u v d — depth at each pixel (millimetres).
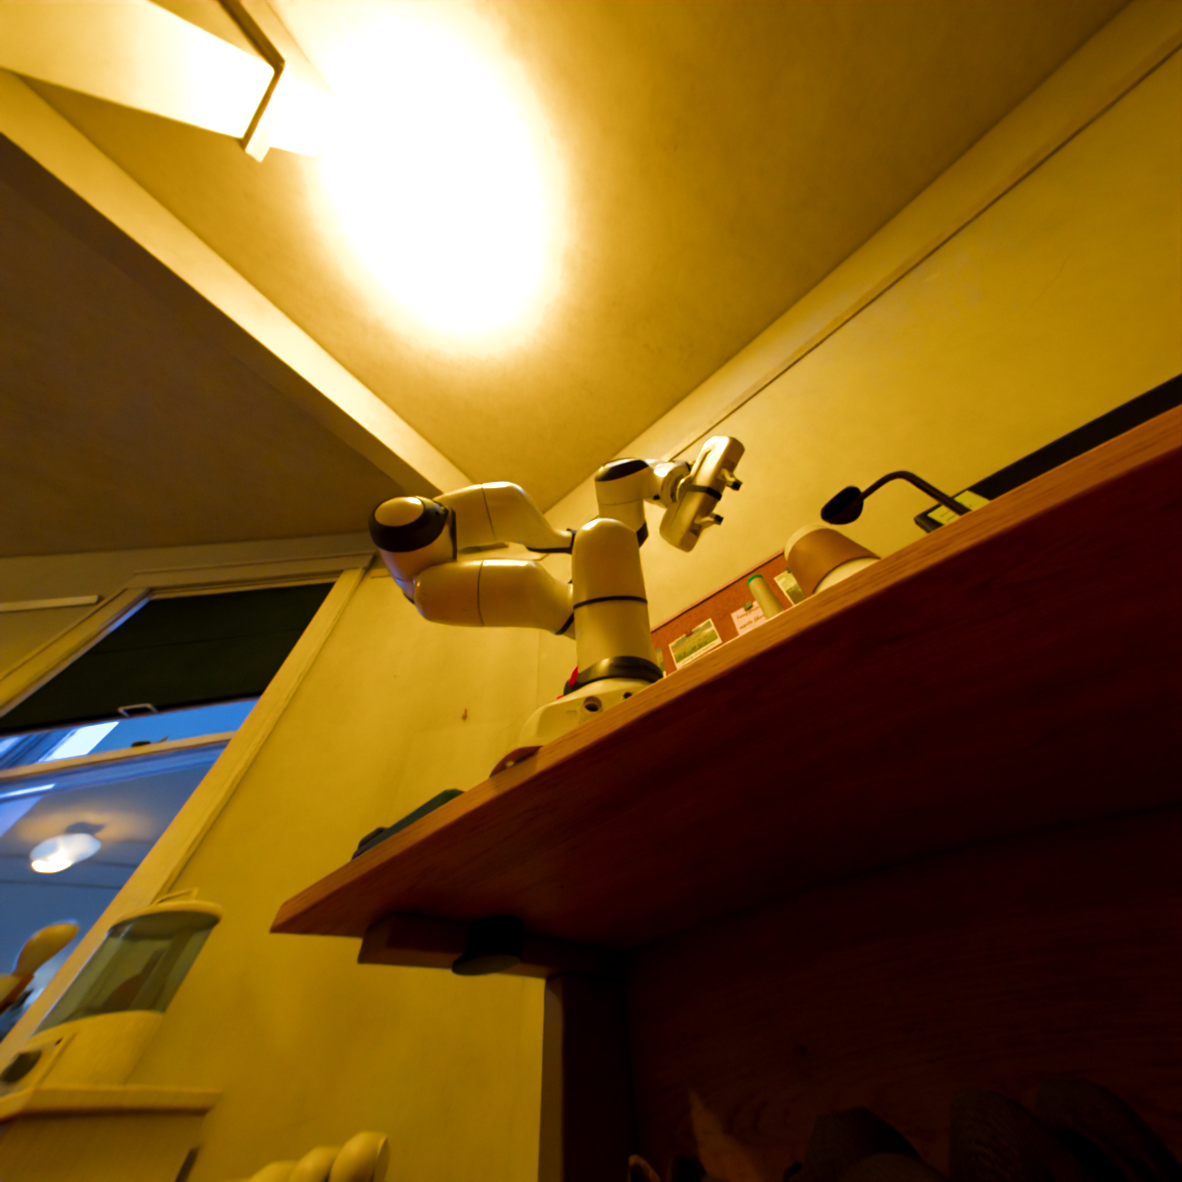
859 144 1817
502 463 2400
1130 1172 247
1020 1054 485
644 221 1851
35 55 847
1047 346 1139
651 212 1838
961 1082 496
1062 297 1199
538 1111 883
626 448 2400
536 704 1578
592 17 1567
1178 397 685
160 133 1649
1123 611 305
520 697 1607
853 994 564
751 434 1707
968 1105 257
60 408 2103
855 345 1617
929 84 1764
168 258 1608
